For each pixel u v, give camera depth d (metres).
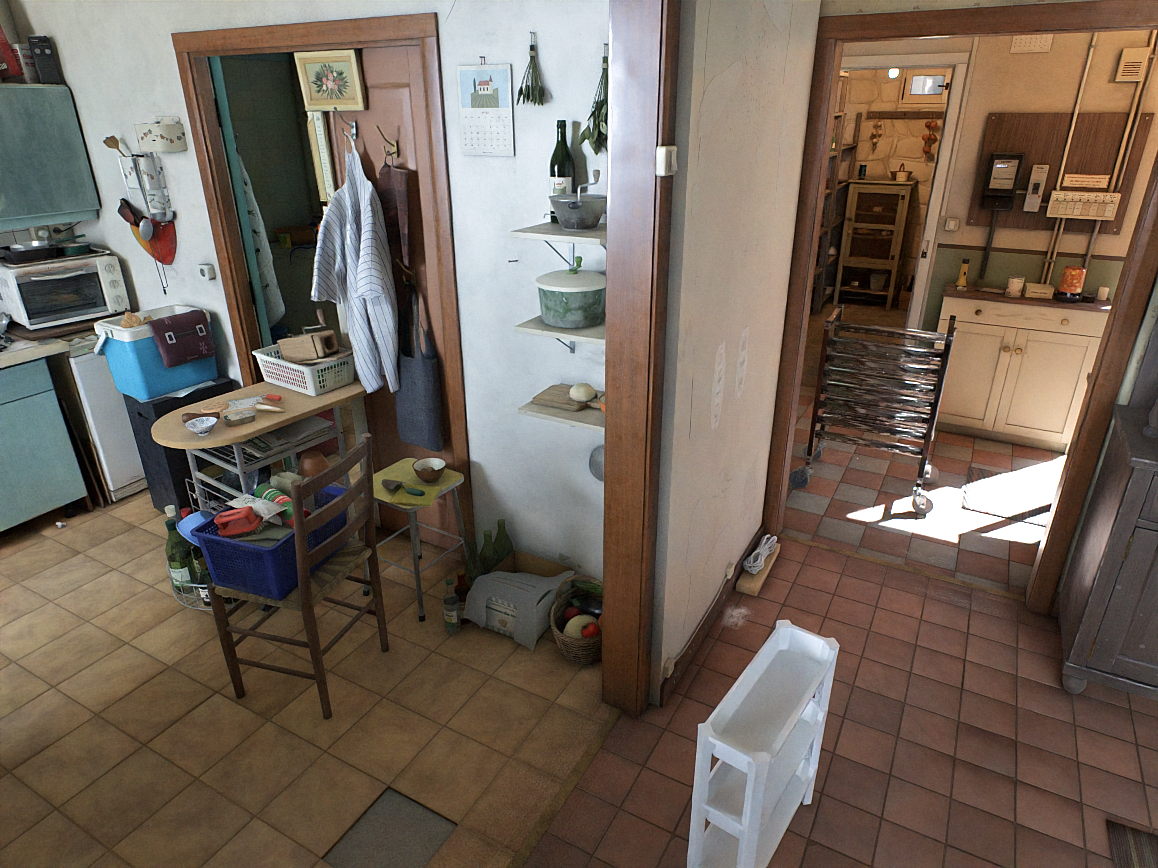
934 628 2.790
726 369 2.355
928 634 2.758
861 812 2.064
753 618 2.848
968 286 4.286
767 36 2.068
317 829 2.022
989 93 3.960
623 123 1.702
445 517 3.217
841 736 2.313
